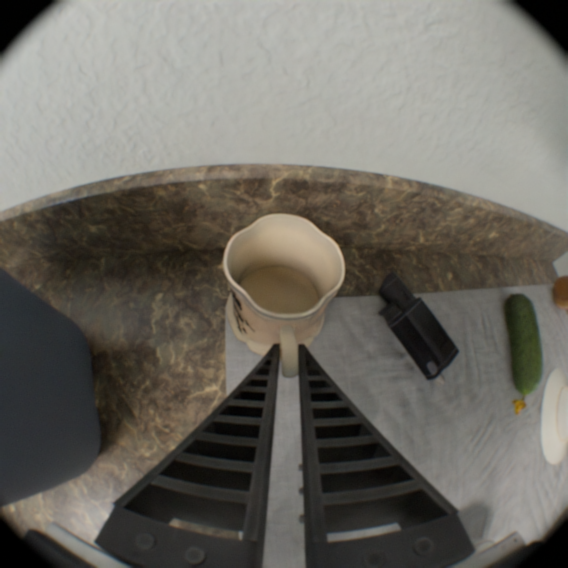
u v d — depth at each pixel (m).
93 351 0.178
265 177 0.163
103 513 0.107
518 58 0.059
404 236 0.240
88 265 0.218
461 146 0.147
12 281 0.085
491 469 0.149
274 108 0.128
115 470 0.132
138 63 0.081
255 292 0.213
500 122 0.115
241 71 0.102
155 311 0.206
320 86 0.115
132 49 0.072
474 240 0.250
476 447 0.164
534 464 0.142
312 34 0.083
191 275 0.227
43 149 0.104
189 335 0.200
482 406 0.186
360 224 0.219
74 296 0.200
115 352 0.182
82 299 0.200
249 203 0.185
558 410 0.164
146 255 0.232
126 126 0.118
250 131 0.143
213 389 0.181
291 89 0.116
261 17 0.072
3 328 0.067
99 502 0.111
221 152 0.156
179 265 0.231
